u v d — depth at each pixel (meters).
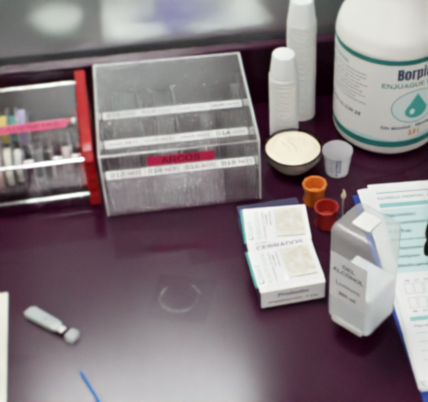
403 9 1.324
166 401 1.129
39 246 1.298
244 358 1.177
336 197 1.386
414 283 1.247
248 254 1.258
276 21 1.477
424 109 1.409
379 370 1.171
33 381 1.143
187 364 1.168
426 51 1.341
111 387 1.141
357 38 1.339
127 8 1.408
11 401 1.122
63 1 1.379
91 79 1.440
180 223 1.338
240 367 1.167
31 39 1.406
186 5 1.426
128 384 1.144
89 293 1.242
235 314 1.226
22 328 1.198
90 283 1.254
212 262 1.288
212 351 1.183
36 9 1.378
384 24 1.325
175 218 1.345
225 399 1.134
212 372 1.161
